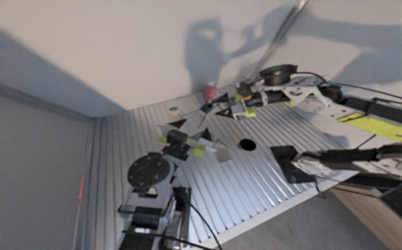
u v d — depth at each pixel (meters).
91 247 0.378
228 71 0.726
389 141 0.419
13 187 0.324
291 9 0.479
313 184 0.468
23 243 0.297
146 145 0.604
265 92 0.320
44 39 0.317
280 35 0.561
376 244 0.870
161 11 0.345
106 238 0.390
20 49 0.319
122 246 0.162
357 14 0.361
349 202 0.737
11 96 0.406
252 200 0.442
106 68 0.449
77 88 0.487
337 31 0.412
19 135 0.385
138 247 0.161
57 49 0.346
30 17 0.274
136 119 0.702
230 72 0.743
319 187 0.463
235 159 0.538
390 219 0.586
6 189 0.312
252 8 0.423
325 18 0.424
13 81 0.385
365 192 0.646
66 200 0.421
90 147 0.598
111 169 0.527
